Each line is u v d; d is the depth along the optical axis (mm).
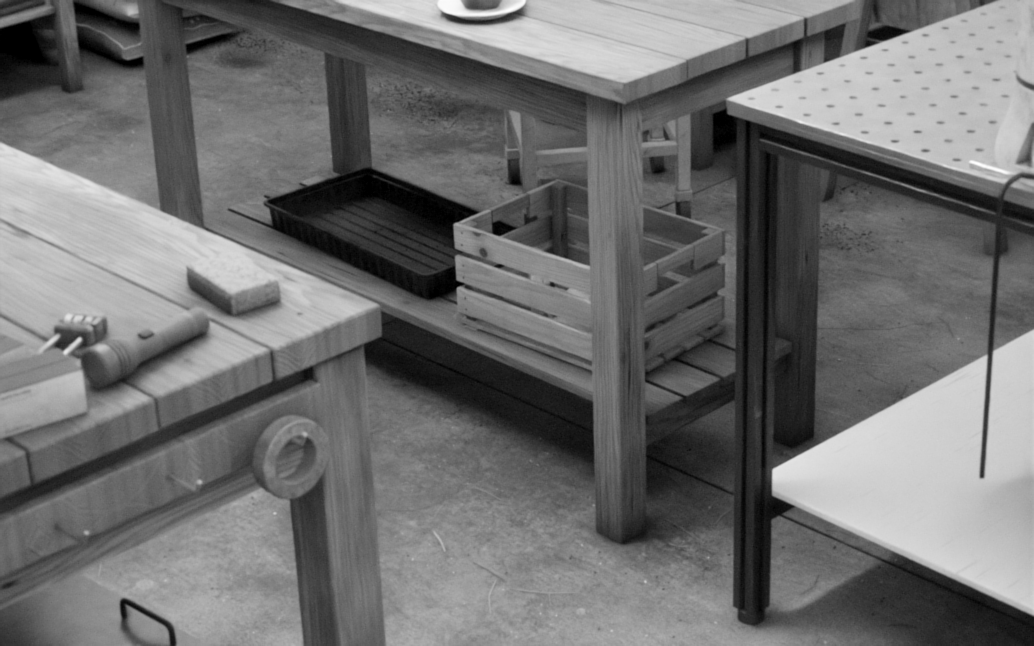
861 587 3430
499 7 3504
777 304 3768
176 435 2261
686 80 3267
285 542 3624
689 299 3697
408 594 3461
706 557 3532
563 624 3365
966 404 3491
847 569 3482
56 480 2164
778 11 3469
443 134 5438
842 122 2891
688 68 3269
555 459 3855
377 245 4225
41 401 2126
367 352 4284
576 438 3927
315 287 2427
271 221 4362
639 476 3555
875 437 3400
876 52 3162
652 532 3612
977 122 2874
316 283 2437
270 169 5255
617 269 3362
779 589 3434
